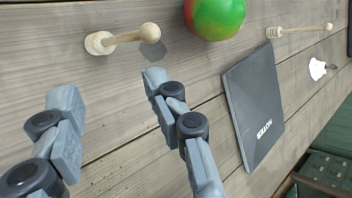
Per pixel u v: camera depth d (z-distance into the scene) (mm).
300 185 2267
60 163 71
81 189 202
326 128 2719
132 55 224
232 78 326
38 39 169
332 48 704
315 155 2612
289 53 483
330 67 576
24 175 63
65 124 82
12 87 161
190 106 288
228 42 330
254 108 378
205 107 309
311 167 2431
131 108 229
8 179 62
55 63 178
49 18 172
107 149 215
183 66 273
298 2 491
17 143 166
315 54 600
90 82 198
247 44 366
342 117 2537
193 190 66
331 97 748
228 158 359
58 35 178
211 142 325
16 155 167
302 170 2429
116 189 226
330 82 723
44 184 64
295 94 529
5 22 156
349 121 2496
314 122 647
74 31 185
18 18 160
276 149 482
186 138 78
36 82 170
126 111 225
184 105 97
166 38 251
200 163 66
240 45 352
